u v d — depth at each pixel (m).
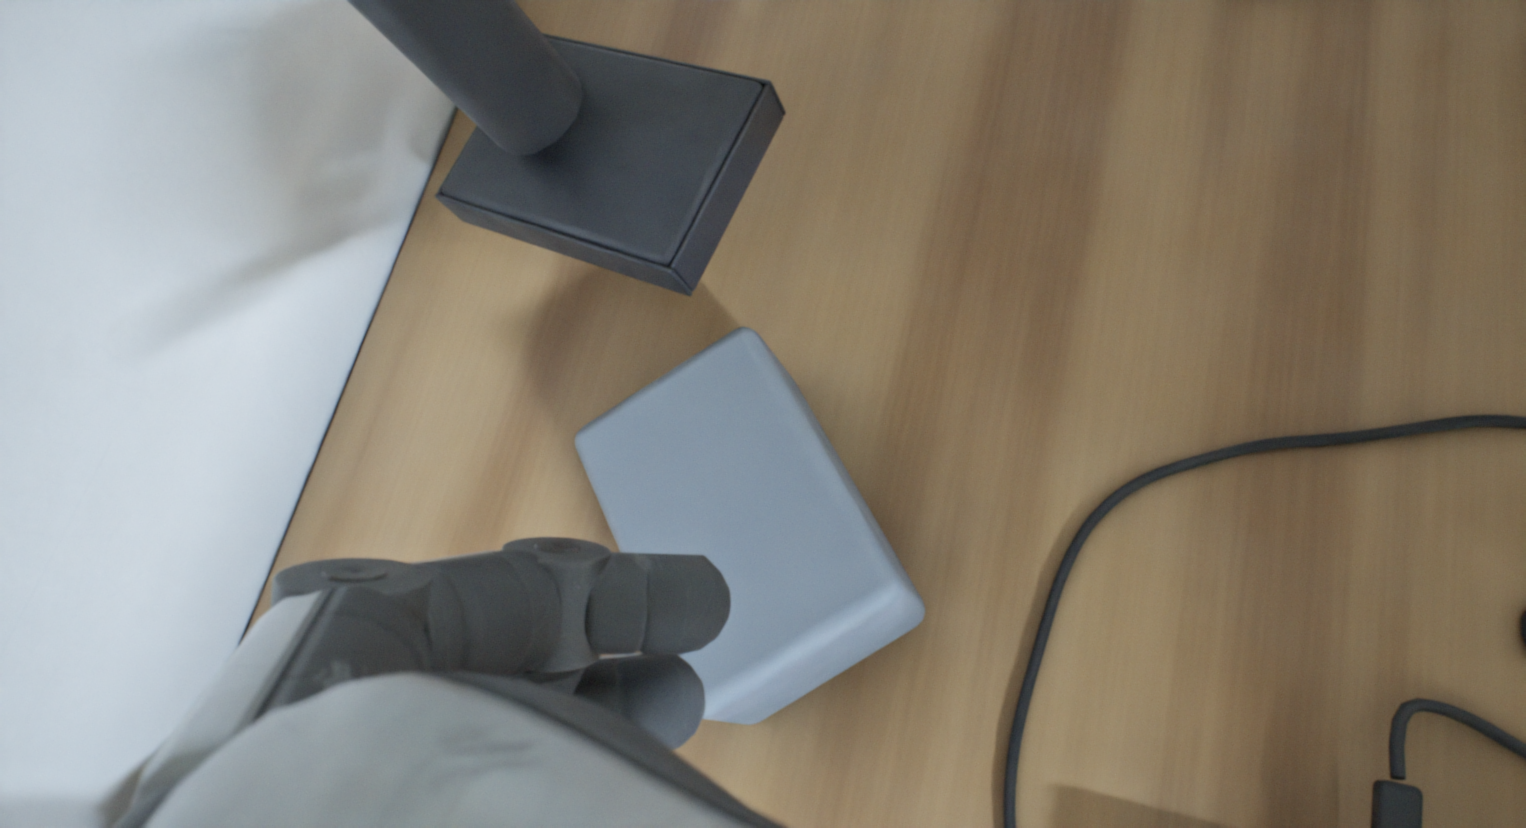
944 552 0.305
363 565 0.099
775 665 0.257
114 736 0.336
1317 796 0.252
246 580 0.379
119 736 0.338
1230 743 0.262
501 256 0.407
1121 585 0.285
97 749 0.331
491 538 0.357
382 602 0.089
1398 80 0.317
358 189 0.406
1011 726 0.280
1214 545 0.282
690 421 0.291
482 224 0.350
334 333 0.404
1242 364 0.298
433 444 0.381
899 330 0.338
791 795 0.292
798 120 0.386
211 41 0.338
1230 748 0.262
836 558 0.261
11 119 0.283
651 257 0.304
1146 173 0.332
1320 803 0.251
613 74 0.337
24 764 0.309
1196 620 0.276
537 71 0.302
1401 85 0.316
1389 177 0.306
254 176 0.360
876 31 0.390
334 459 0.394
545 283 0.394
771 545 0.268
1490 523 0.263
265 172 0.364
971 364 0.325
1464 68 0.311
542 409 0.372
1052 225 0.335
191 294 0.342
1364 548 0.270
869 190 0.363
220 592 0.368
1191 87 0.338
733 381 0.291
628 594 0.117
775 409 0.283
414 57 0.284
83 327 0.309
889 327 0.340
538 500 0.357
